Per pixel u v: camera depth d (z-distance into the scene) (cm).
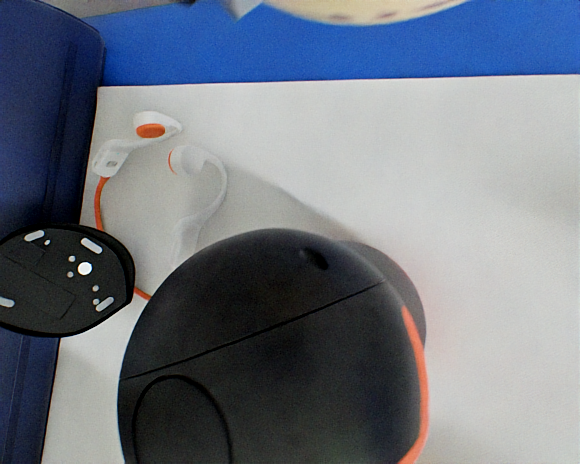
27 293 24.1
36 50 28.1
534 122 17.2
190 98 27.4
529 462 16.0
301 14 6.7
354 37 22.1
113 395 28.1
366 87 21.2
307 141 22.7
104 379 28.8
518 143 17.4
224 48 26.8
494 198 17.7
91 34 31.2
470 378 17.4
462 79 18.9
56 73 29.1
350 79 22.0
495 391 16.9
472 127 18.4
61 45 29.2
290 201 22.8
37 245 24.6
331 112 22.1
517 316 16.8
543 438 15.9
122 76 31.8
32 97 28.1
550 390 16.0
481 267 17.6
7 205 27.5
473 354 17.5
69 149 30.5
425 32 20.2
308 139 22.6
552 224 16.5
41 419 30.7
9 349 28.1
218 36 27.2
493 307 17.3
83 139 31.5
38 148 28.6
